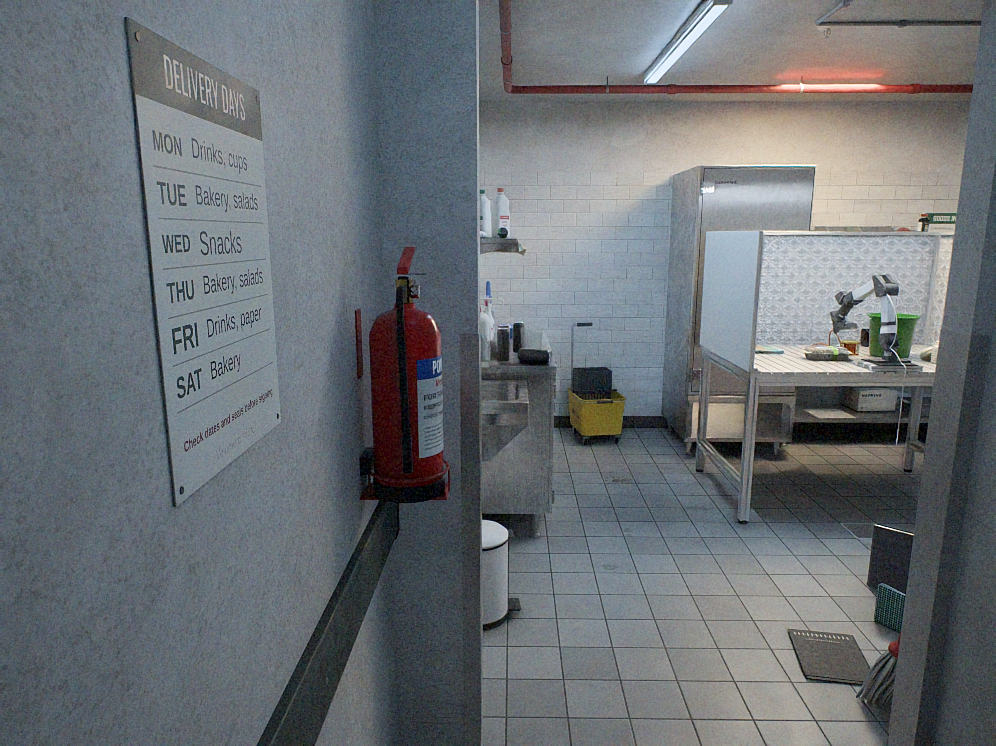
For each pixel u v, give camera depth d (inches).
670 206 209.82
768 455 196.23
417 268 66.58
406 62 62.86
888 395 208.32
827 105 203.32
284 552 38.14
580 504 160.49
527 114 205.14
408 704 76.19
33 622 18.12
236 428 31.12
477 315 67.41
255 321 33.37
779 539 142.14
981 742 68.26
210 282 28.38
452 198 65.21
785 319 176.32
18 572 17.56
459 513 71.58
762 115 204.16
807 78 173.26
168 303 24.92
